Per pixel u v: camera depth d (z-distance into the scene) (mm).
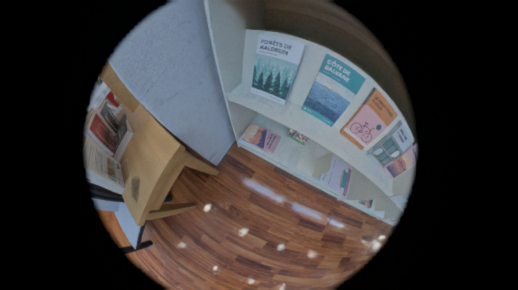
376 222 364
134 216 150
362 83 129
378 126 152
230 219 550
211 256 421
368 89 131
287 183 641
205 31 146
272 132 647
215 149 563
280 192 619
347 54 158
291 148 633
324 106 244
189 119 298
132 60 62
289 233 501
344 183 514
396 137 108
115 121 262
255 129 656
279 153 620
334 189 506
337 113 231
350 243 363
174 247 411
